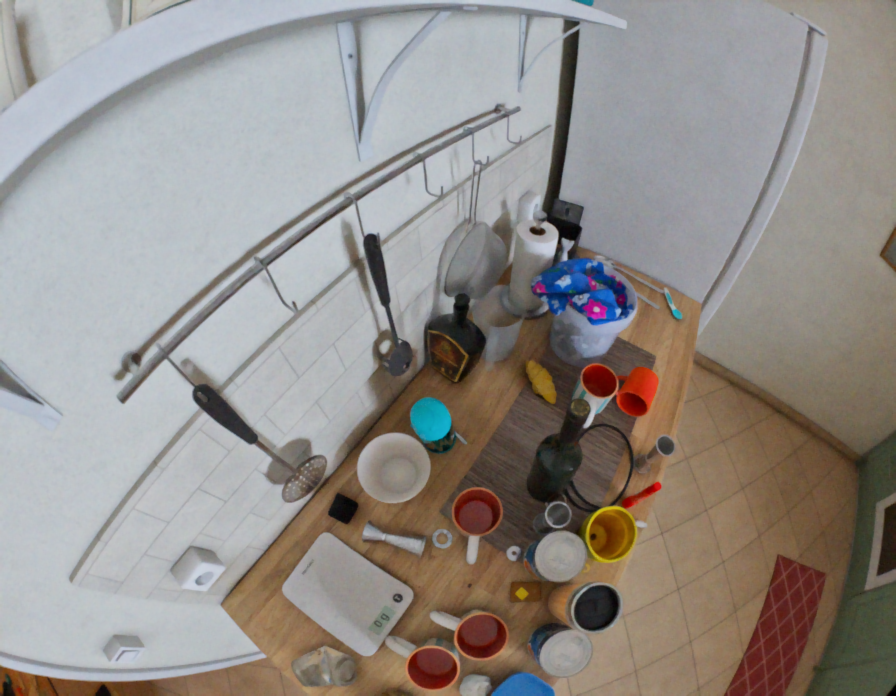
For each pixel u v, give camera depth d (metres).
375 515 0.633
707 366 1.789
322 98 0.315
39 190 0.118
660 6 0.453
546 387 0.753
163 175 0.218
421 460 0.661
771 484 1.279
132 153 0.182
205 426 0.361
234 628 0.585
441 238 0.652
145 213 0.219
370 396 0.691
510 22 0.491
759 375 1.548
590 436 0.708
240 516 0.476
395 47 0.347
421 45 0.377
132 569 0.286
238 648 0.633
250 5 0.077
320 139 0.345
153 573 0.323
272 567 0.557
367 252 0.424
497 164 0.702
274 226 0.353
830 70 0.401
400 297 0.626
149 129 0.184
